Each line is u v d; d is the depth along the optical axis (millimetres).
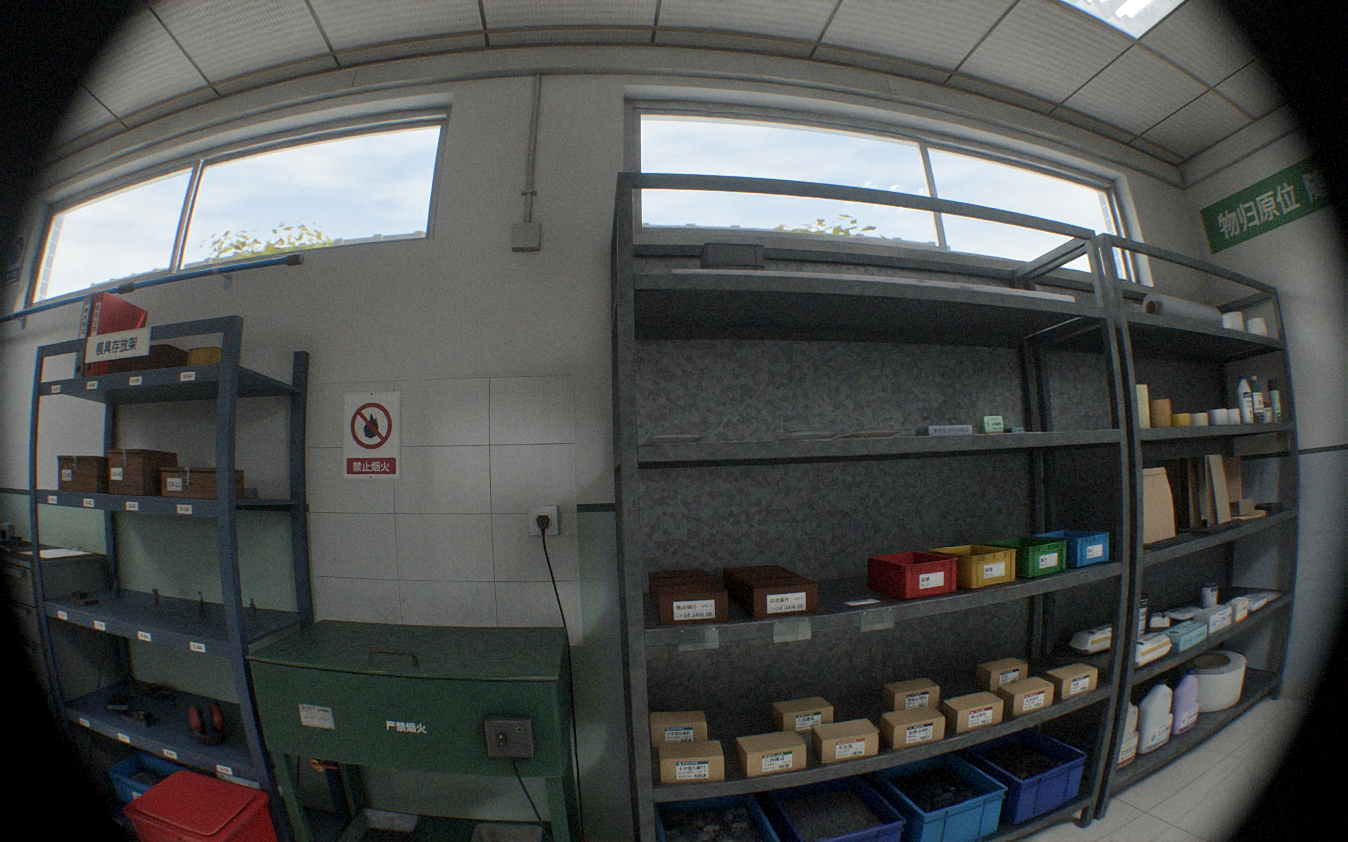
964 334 1979
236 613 1178
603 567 1785
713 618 1347
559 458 1799
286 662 1130
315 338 1730
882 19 1769
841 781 1715
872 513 1894
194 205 1810
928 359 1975
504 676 1203
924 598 1418
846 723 1434
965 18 1685
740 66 1965
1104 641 1749
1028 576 1470
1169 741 1551
